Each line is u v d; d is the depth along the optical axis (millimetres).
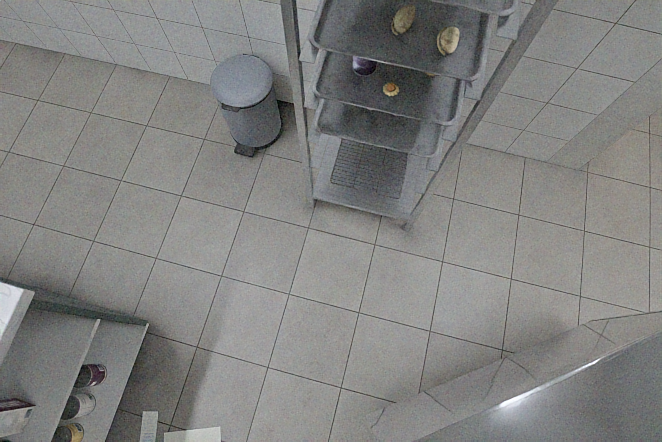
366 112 1265
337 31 916
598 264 1728
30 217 1779
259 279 1699
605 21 1142
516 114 1626
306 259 1728
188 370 1582
